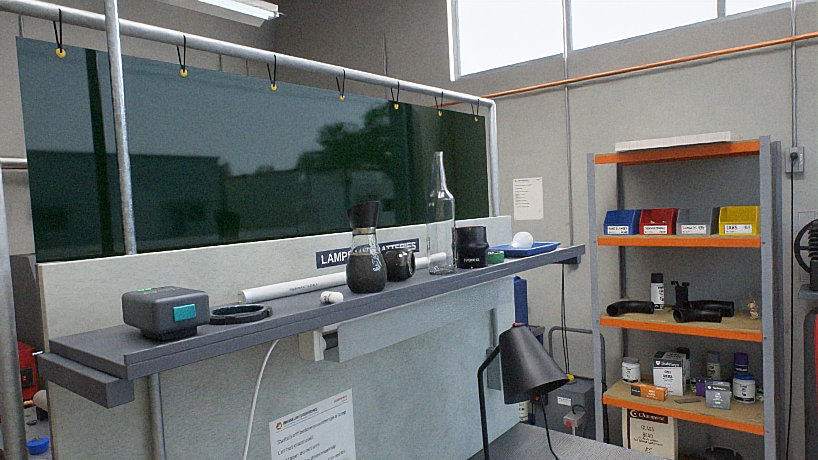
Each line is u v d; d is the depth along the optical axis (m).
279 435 1.038
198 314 0.709
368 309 0.884
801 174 2.682
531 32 3.609
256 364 1.000
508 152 3.690
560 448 1.581
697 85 2.940
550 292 3.573
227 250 0.955
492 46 3.801
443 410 1.452
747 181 2.827
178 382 0.885
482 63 3.861
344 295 0.975
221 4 3.643
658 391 2.798
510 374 1.157
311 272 1.102
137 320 0.707
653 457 1.501
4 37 3.518
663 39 3.029
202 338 0.659
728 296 2.922
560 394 3.160
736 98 2.831
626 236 2.787
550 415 3.210
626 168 3.207
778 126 2.726
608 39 3.299
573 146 3.400
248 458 0.986
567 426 3.147
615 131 3.231
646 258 3.174
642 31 3.174
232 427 0.961
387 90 4.328
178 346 0.636
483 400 1.375
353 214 0.978
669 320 2.720
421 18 4.065
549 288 3.575
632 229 2.805
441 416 1.445
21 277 3.325
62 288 0.756
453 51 3.968
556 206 3.501
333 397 1.146
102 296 0.796
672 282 2.930
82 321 0.775
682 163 3.015
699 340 3.029
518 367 1.149
